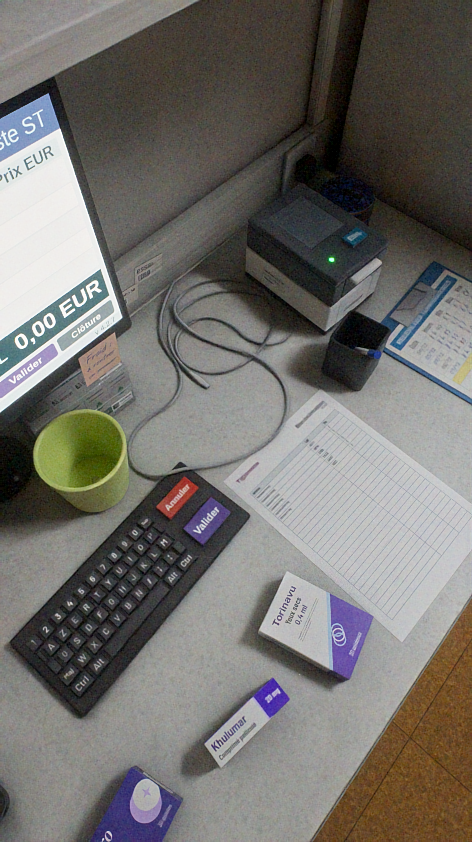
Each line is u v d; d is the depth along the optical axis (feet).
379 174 3.443
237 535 2.340
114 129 2.200
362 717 2.016
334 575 2.265
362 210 3.067
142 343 2.825
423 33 2.731
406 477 2.487
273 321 2.892
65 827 1.838
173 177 2.642
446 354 2.813
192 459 2.510
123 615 2.120
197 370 2.731
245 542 2.326
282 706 1.906
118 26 0.976
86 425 2.297
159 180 2.580
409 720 4.680
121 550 2.259
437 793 4.430
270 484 2.457
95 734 1.971
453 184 3.152
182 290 3.006
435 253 3.186
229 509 2.355
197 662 2.094
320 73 2.945
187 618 2.171
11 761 1.926
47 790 1.887
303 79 2.970
